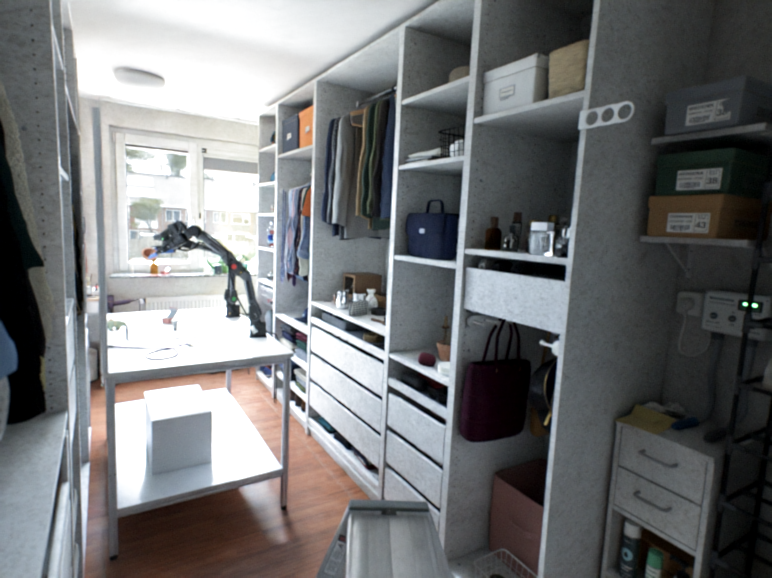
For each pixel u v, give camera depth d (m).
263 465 2.368
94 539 2.120
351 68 2.668
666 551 1.566
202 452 2.349
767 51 1.449
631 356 1.594
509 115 1.579
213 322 2.863
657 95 1.469
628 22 1.351
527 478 2.133
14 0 1.074
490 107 1.679
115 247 4.350
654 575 1.499
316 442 3.122
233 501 2.437
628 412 1.631
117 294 4.322
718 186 1.274
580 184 1.340
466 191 1.755
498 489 1.975
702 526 1.355
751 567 1.491
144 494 2.085
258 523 2.271
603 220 1.417
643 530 1.669
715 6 1.565
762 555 1.495
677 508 1.412
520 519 1.873
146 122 4.259
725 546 1.434
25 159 1.119
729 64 1.533
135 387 3.969
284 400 2.303
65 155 1.563
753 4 1.477
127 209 4.366
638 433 1.506
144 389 3.932
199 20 2.305
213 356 2.164
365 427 2.501
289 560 2.035
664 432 1.472
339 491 2.567
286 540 2.160
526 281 1.533
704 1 1.527
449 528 1.937
